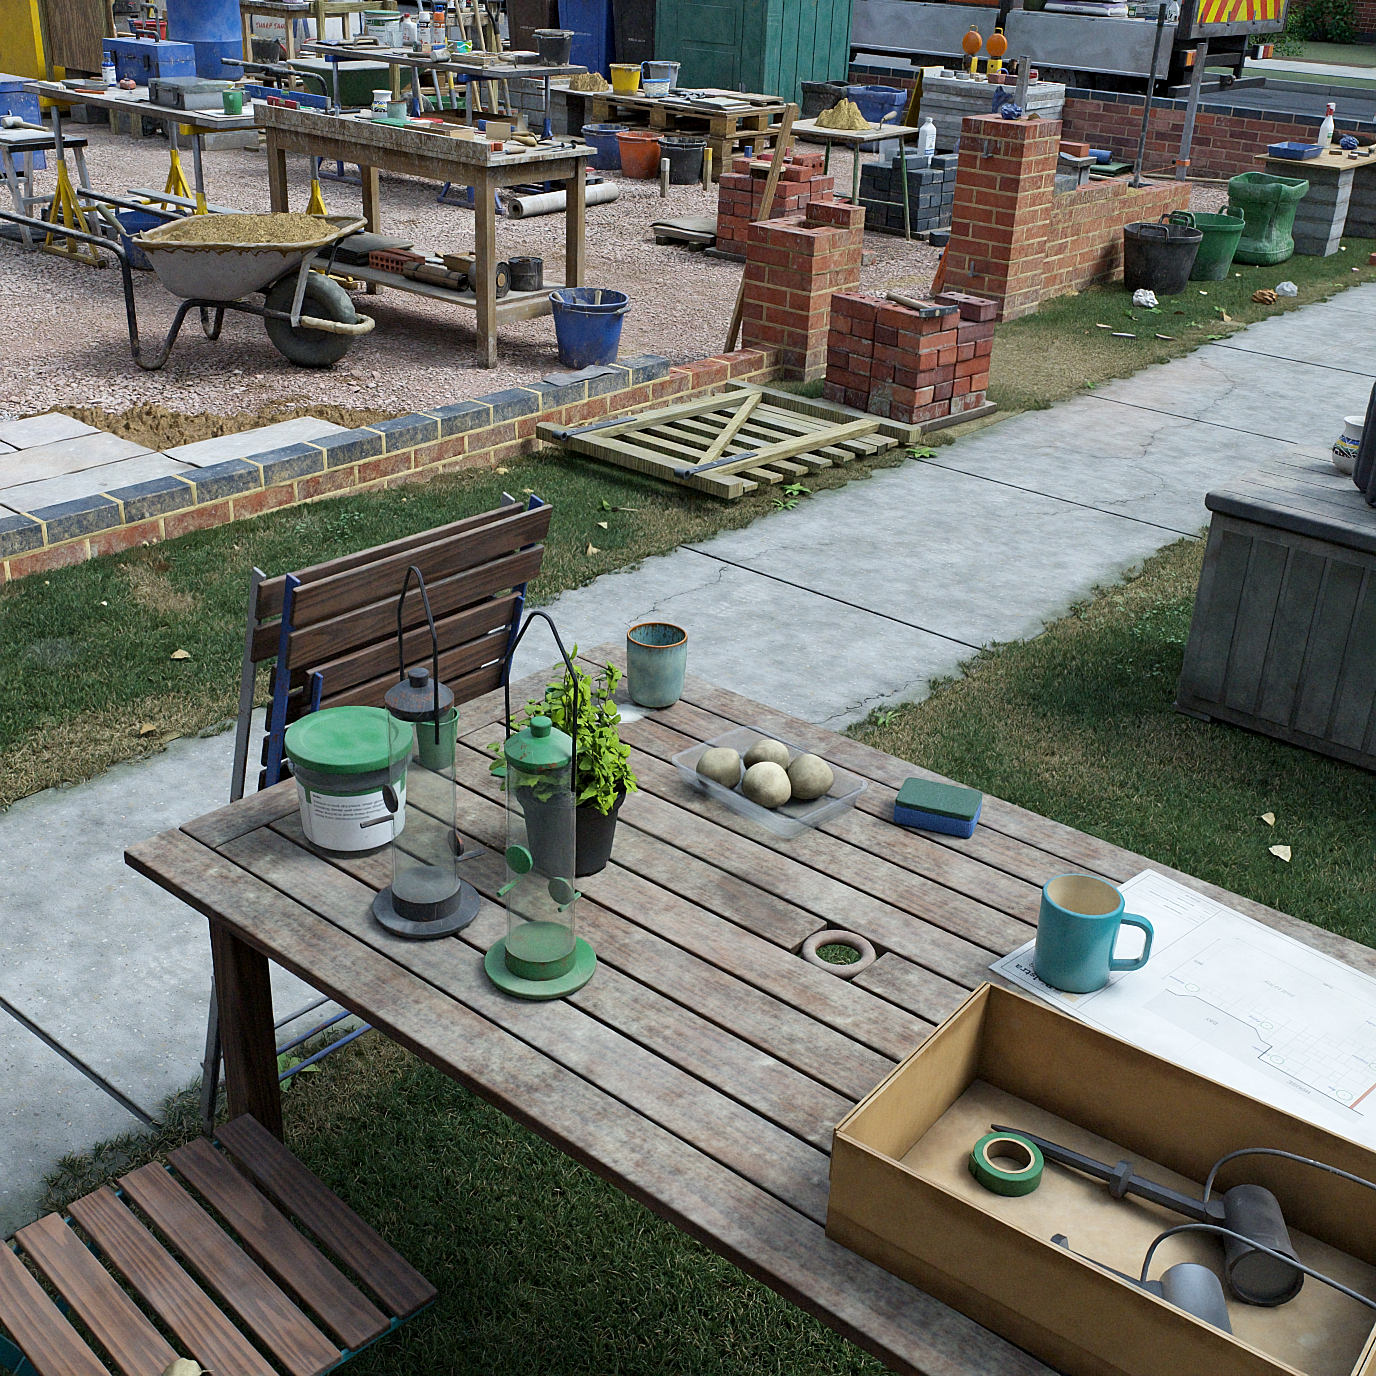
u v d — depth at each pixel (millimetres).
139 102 7211
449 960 1648
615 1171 1389
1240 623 3707
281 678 1918
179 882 1755
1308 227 9271
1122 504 5253
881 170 9325
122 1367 1498
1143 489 5399
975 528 4989
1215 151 11741
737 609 4342
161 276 6056
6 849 3135
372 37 9978
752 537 4839
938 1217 1236
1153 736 3753
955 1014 1424
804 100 12791
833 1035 1565
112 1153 2404
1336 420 6251
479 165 6052
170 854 1804
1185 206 8852
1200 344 7260
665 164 10140
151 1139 2420
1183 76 15238
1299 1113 1486
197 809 3299
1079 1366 1203
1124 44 13654
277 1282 2073
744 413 5713
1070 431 5970
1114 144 12210
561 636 4138
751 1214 1346
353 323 6212
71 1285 1581
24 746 3474
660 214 9664
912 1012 1607
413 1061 2617
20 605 4001
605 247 8715
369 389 6080
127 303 6051
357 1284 2192
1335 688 3604
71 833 3197
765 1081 1500
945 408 5927
